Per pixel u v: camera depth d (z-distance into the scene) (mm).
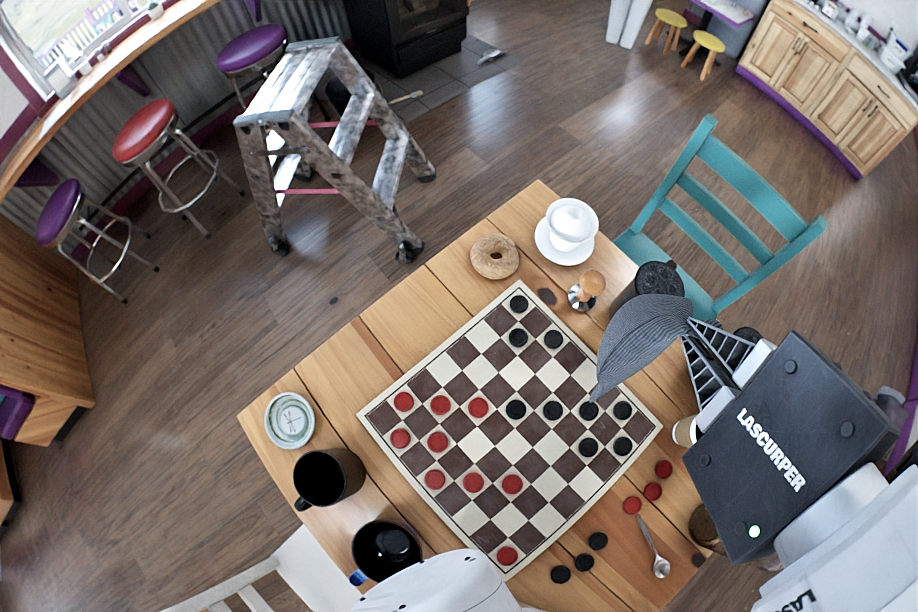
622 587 417
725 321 1354
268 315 1399
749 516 100
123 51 928
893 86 1051
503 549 441
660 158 1724
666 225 1550
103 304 1425
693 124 1857
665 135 1802
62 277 1349
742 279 783
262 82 1910
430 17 1862
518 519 467
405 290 631
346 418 542
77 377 1146
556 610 408
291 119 816
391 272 1471
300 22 1764
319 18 1831
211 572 935
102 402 1199
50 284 1206
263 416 540
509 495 483
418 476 496
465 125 1812
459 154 1725
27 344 859
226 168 1764
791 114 2007
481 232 676
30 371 815
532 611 388
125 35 1009
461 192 1628
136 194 1703
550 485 487
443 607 214
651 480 490
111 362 1290
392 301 623
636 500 473
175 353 1323
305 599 613
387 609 224
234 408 1236
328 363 579
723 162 668
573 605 410
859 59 1176
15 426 729
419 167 1539
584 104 1890
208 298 1434
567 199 610
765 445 109
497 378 556
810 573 51
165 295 1443
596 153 1728
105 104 1174
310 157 959
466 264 650
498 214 692
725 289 1414
